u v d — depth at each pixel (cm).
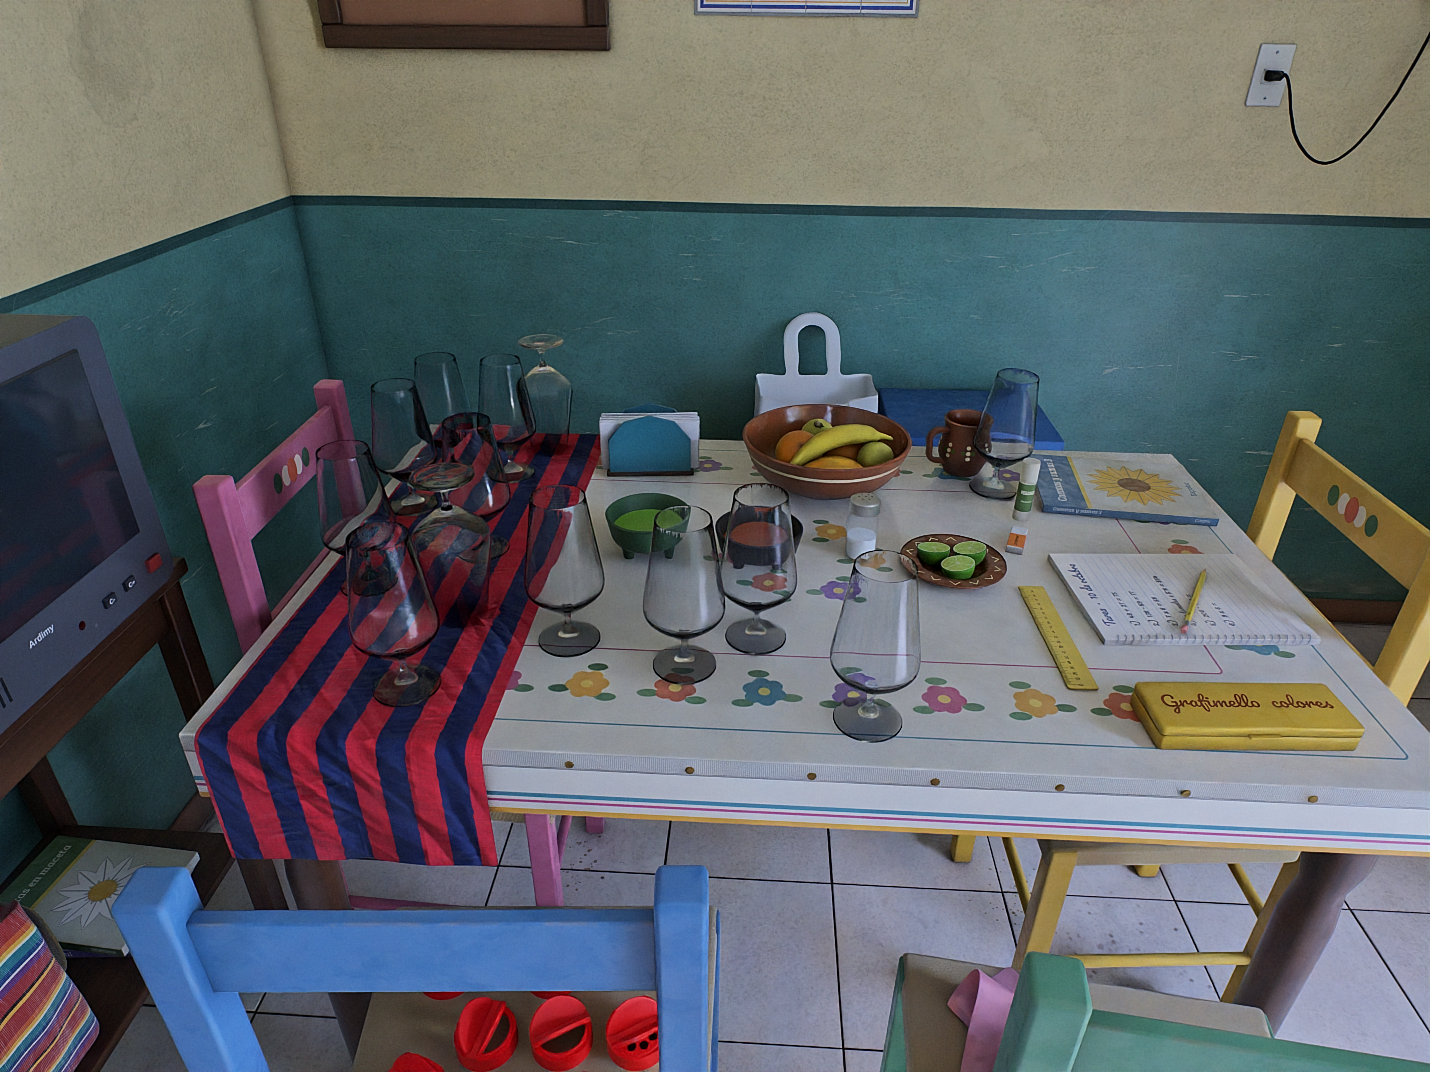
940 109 190.3
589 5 182.3
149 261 159.4
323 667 102.0
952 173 196.3
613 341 219.1
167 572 108.8
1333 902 100.1
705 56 187.9
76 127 141.3
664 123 194.6
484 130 197.3
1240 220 197.6
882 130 192.9
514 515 133.9
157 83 159.7
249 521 112.5
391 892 166.6
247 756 92.3
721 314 214.4
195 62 170.0
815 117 192.4
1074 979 50.9
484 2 184.2
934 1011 99.8
